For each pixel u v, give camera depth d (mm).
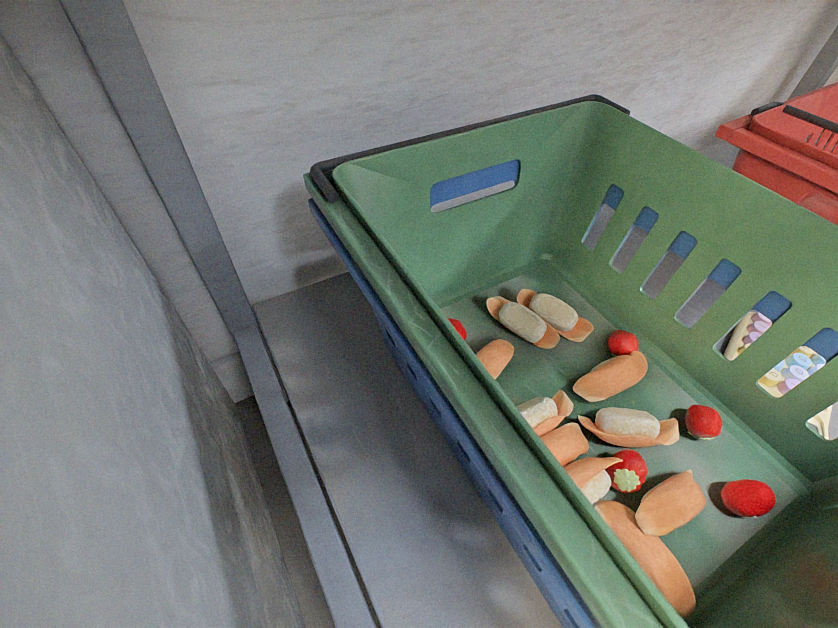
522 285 461
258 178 402
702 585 281
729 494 303
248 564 312
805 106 475
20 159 201
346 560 309
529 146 384
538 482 169
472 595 297
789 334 309
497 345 376
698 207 340
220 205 402
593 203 423
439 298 442
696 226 345
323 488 525
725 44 615
